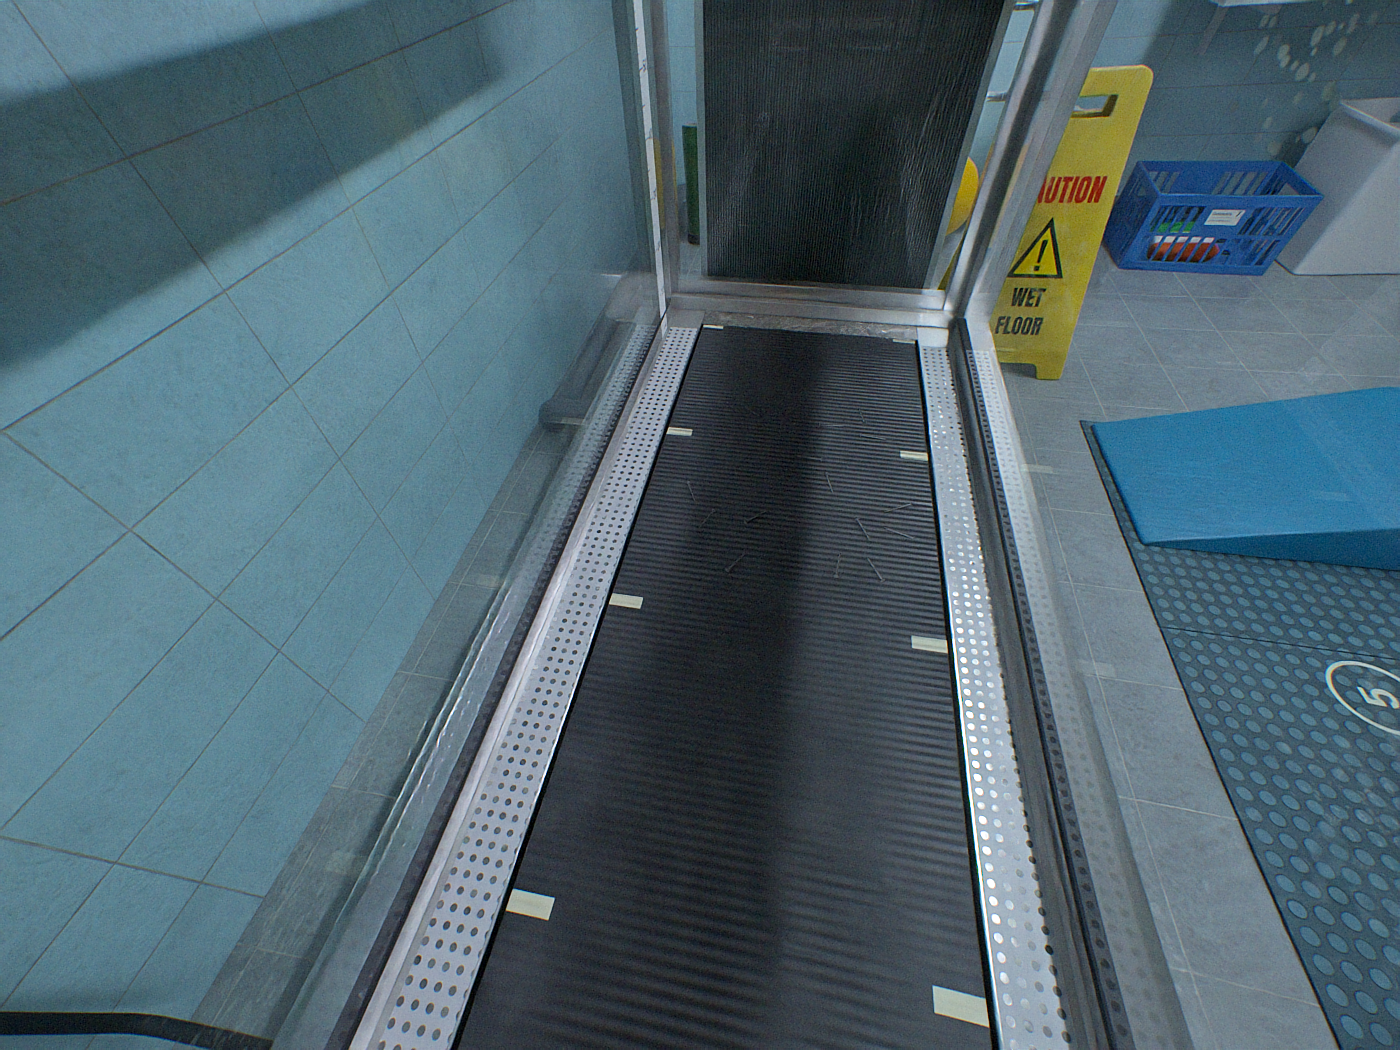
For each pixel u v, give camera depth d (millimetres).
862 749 719
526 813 682
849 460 1060
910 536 933
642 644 826
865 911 609
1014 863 633
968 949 586
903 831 657
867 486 1016
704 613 856
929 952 585
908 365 1251
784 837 657
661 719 753
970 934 594
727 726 744
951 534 939
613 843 659
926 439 1114
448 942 603
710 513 979
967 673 780
